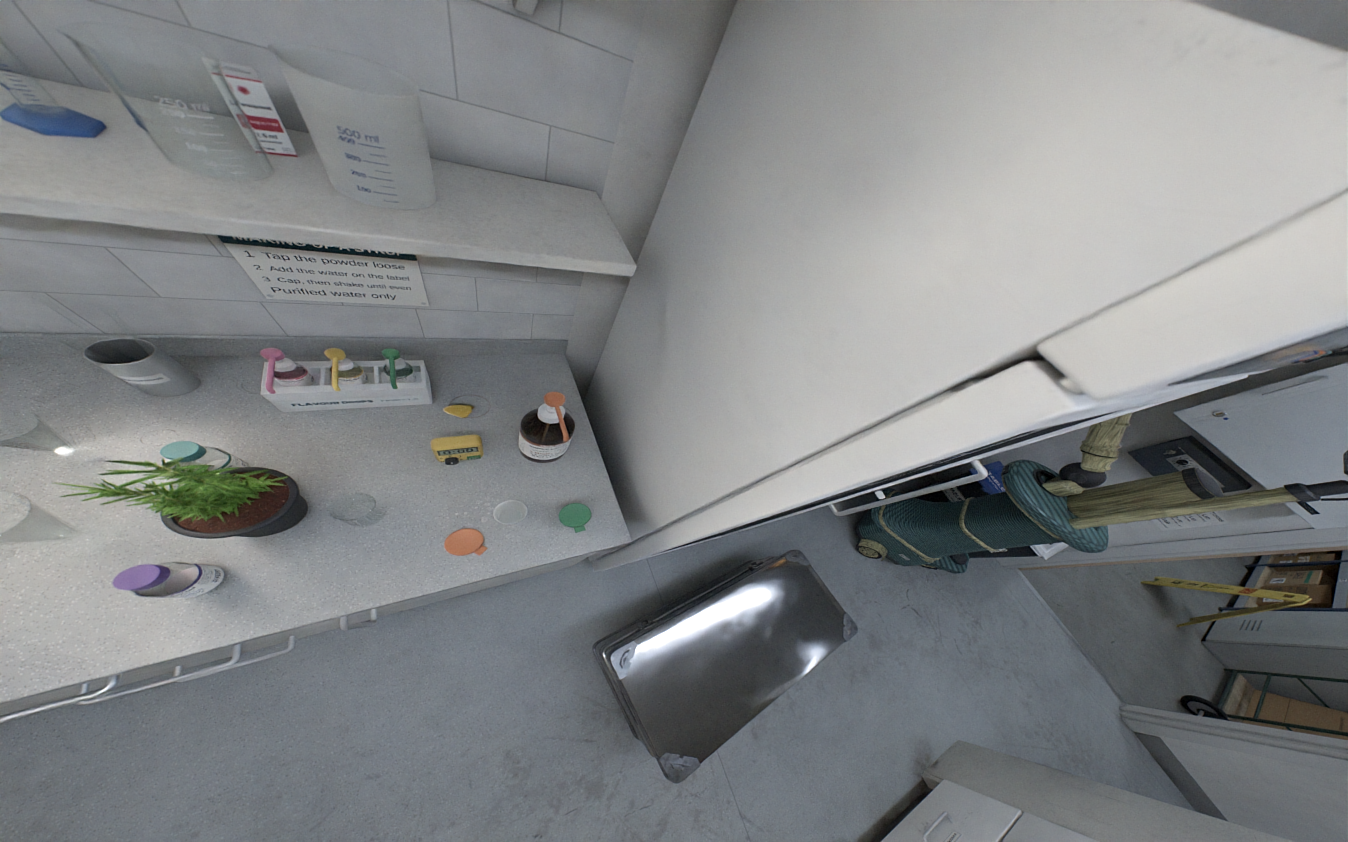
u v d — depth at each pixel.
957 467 2.485
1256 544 1.546
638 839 1.112
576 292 0.777
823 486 0.400
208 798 0.902
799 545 1.914
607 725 1.239
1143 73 0.183
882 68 0.282
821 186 0.342
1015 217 0.231
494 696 1.184
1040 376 0.235
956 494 2.138
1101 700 2.008
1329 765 1.484
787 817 1.262
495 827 1.030
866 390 0.336
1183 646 2.509
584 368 1.075
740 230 0.443
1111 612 2.456
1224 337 0.175
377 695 1.098
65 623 0.447
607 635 1.385
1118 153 0.193
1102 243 0.203
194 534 0.460
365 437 0.683
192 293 0.564
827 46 0.316
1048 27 0.207
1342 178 0.147
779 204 0.387
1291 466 1.298
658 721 1.026
